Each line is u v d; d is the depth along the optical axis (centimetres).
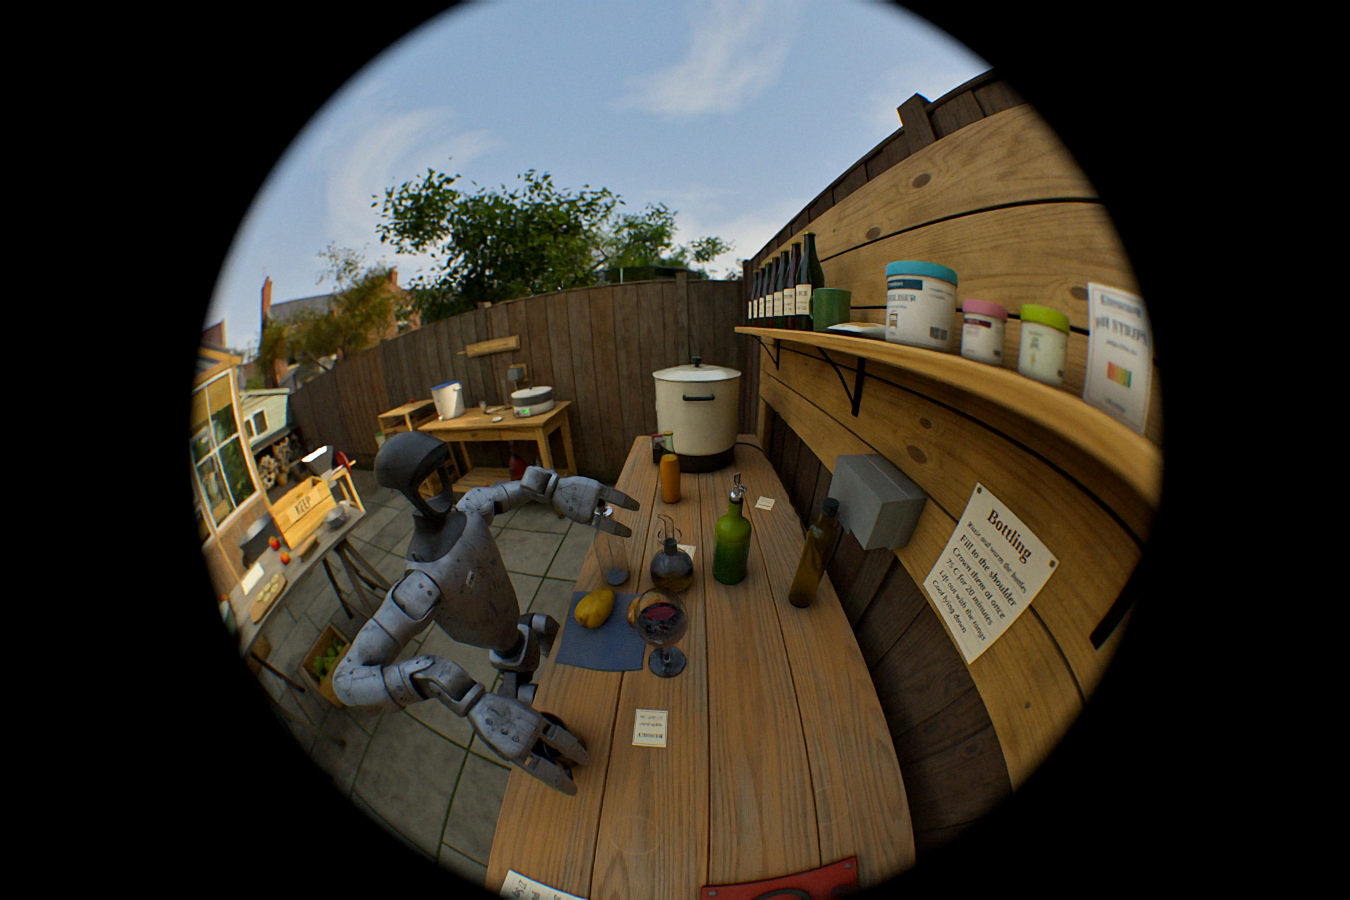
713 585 63.5
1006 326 17.7
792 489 118.1
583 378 236.8
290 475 243.1
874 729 25.0
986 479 23.2
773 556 71.0
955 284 19.7
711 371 105.5
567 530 209.7
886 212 34.6
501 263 245.9
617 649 47.7
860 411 57.3
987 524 21.9
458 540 39.8
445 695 17.3
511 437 196.9
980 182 12.1
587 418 251.3
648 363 231.2
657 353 227.2
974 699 15.1
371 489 245.2
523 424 186.9
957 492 28.6
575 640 48.8
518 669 48.5
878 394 49.8
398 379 238.4
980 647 16.8
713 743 29.6
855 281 52.2
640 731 31.9
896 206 31.2
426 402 228.1
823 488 88.5
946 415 31.3
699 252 1414.5
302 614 58.9
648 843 12.1
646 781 23.2
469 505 49.6
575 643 48.1
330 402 252.7
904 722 27.1
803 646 45.5
